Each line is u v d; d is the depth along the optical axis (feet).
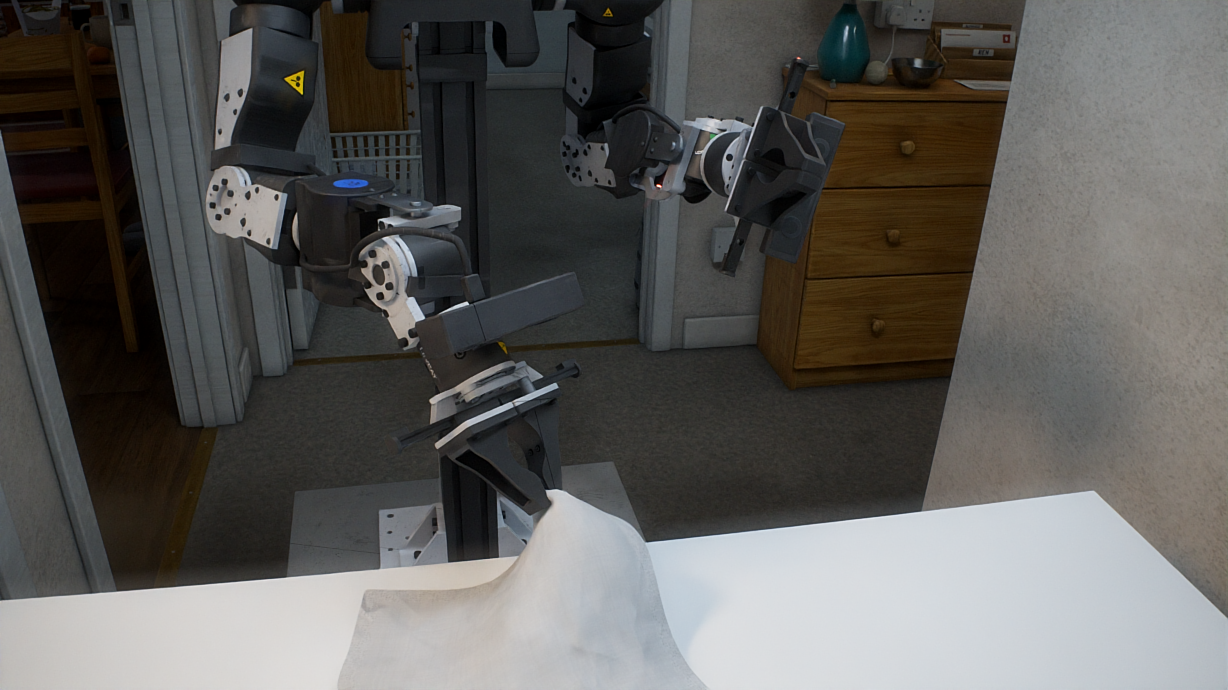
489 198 12.932
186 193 6.756
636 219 12.362
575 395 8.273
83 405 7.818
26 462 3.510
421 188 12.192
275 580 2.329
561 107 17.836
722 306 9.032
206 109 7.167
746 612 2.295
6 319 3.411
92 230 11.486
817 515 6.854
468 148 3.016
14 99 7.515
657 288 8.756
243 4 2.684
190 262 6.990
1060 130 3.464
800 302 8.091
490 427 2.133
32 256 9.401
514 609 2.039
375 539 3.989
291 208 2.447
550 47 18.940
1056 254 3.545
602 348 9.081
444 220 2.260
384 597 2.289
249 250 7.821
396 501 4.232
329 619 2.218
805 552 2.504
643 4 2.861
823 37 7.507
